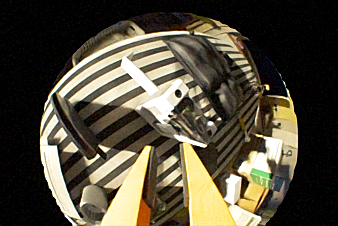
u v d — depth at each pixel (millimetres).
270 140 331
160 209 191
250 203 376
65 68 479
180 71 194
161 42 165
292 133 673
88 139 99
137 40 145
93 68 126
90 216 114
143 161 56
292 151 909
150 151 63
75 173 137
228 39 701
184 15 644
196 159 53
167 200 223
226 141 283
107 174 164
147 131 184
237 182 322
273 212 1372
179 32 175
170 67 184
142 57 158
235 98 212
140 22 692
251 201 365
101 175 159
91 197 120
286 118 906
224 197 388
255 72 828
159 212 200
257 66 706
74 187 136
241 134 317
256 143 375
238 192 346
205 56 172
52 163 103
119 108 158
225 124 271
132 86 161
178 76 193
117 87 151
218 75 185
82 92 127
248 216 370
